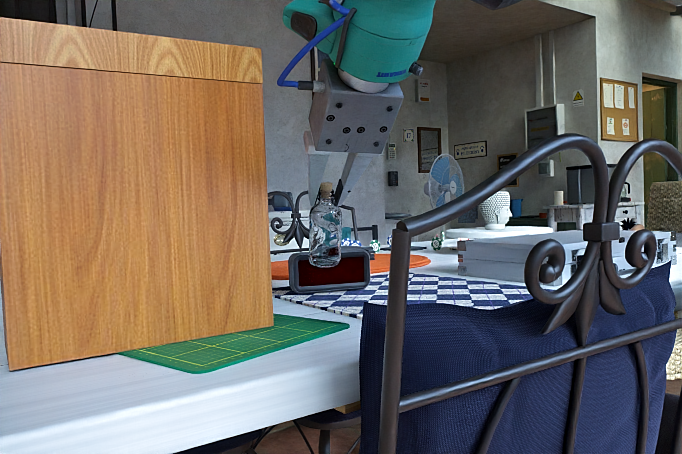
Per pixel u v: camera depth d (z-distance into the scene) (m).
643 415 0.602
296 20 0.520
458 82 6.190
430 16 0.486
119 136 0.560
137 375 0.492
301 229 1.831
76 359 0.554
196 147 0.602
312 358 0.526
